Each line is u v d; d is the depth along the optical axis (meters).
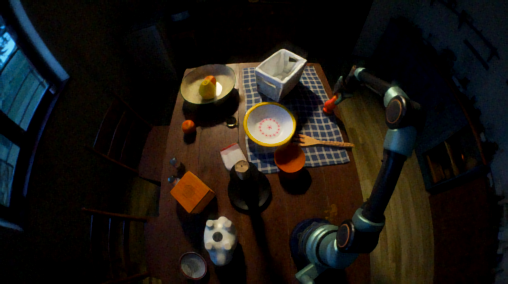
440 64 0.998
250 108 0.780
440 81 0.984
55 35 0.422
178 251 0.497
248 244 0.524
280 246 0.521
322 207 0.582
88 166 0.954
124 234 0.602
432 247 0.945
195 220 0.556
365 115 1.699
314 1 1.573
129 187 1.301
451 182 1.121
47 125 0.513
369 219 0.241
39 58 0.393
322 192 0.609
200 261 0.481
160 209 0.566
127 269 0.517
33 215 0.294
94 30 0.833
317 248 0.356
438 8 0.819
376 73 2.081
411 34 1.249
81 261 0.580
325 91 0.840
